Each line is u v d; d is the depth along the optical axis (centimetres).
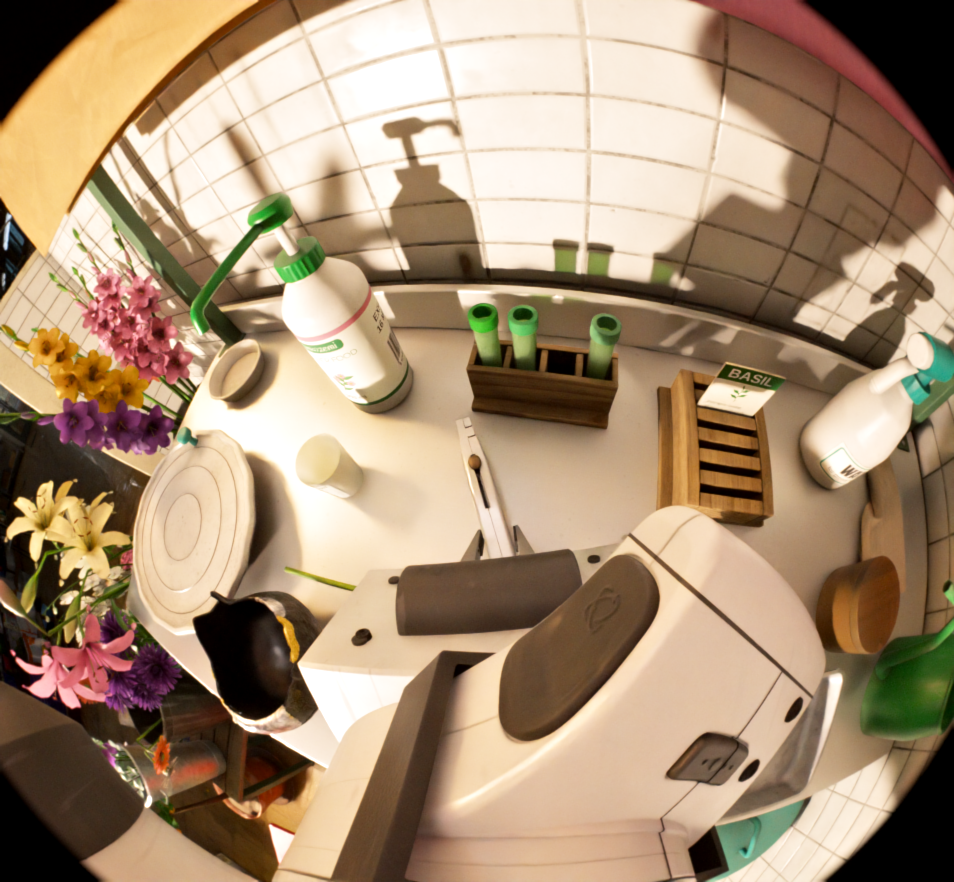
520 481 29.6
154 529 31.2
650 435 28.9
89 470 188.4
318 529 31.2
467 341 37.0
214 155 21.1
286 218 17.2
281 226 18.0
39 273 28.2
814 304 21.0
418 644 10.6
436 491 30.6
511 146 20.3
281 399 39.2
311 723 23.4
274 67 13.1
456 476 30.9
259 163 23.1
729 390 22.1
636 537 5.1
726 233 20.4
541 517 28.0
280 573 30.0
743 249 20.9
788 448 25.0
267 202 16.3
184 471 33.6
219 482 31.6
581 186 22.1
